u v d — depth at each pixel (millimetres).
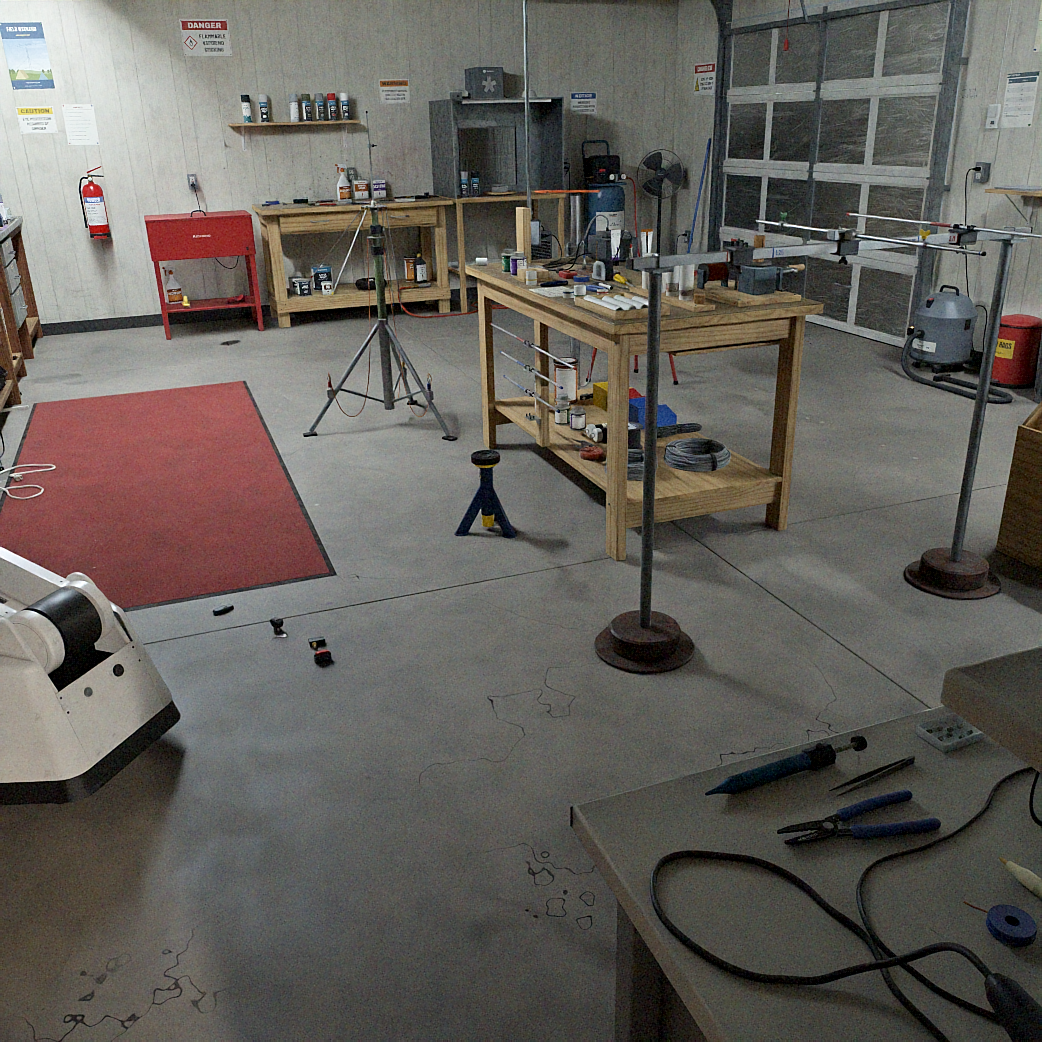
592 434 4037
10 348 5756
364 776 2347
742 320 3229
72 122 7111
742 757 2378
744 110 7623
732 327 3301
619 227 8346
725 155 7956
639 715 2556
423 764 2385
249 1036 1684
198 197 7585
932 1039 749
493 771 2352
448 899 1969
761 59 7322
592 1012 1711
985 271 5732
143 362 6595
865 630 2944
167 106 7290
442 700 2647
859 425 4862
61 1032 1701
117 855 2113
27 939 1899
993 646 2837
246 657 2888
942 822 976
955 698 459
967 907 872
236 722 2574
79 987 1789
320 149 7773
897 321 6405
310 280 8108
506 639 2949
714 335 3287
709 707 2582
